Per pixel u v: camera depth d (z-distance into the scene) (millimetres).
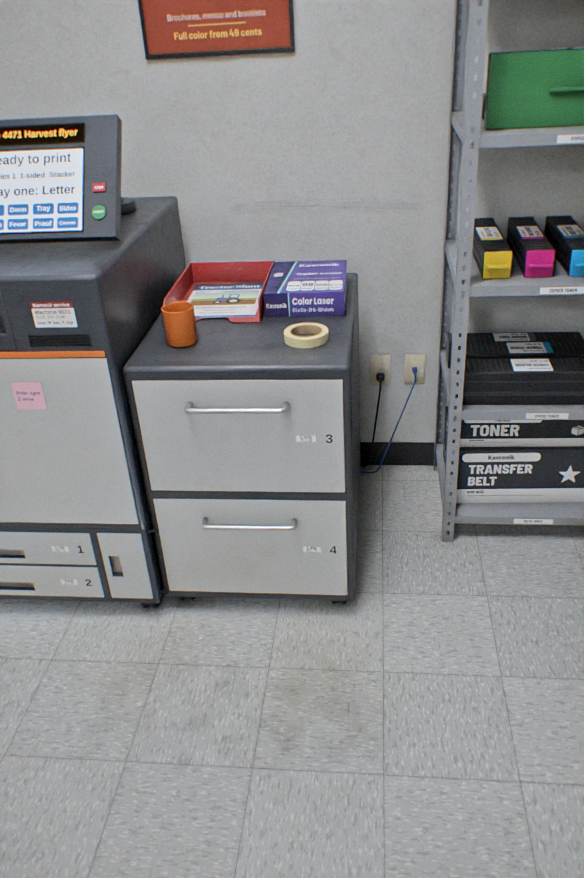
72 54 2242
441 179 2319
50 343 1774
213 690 1961
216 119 2295
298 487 1944
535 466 2359
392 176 2329
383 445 2813
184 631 2152
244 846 1594
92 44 2223
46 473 1963
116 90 2281
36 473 1967
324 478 1923
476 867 1529
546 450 2328
